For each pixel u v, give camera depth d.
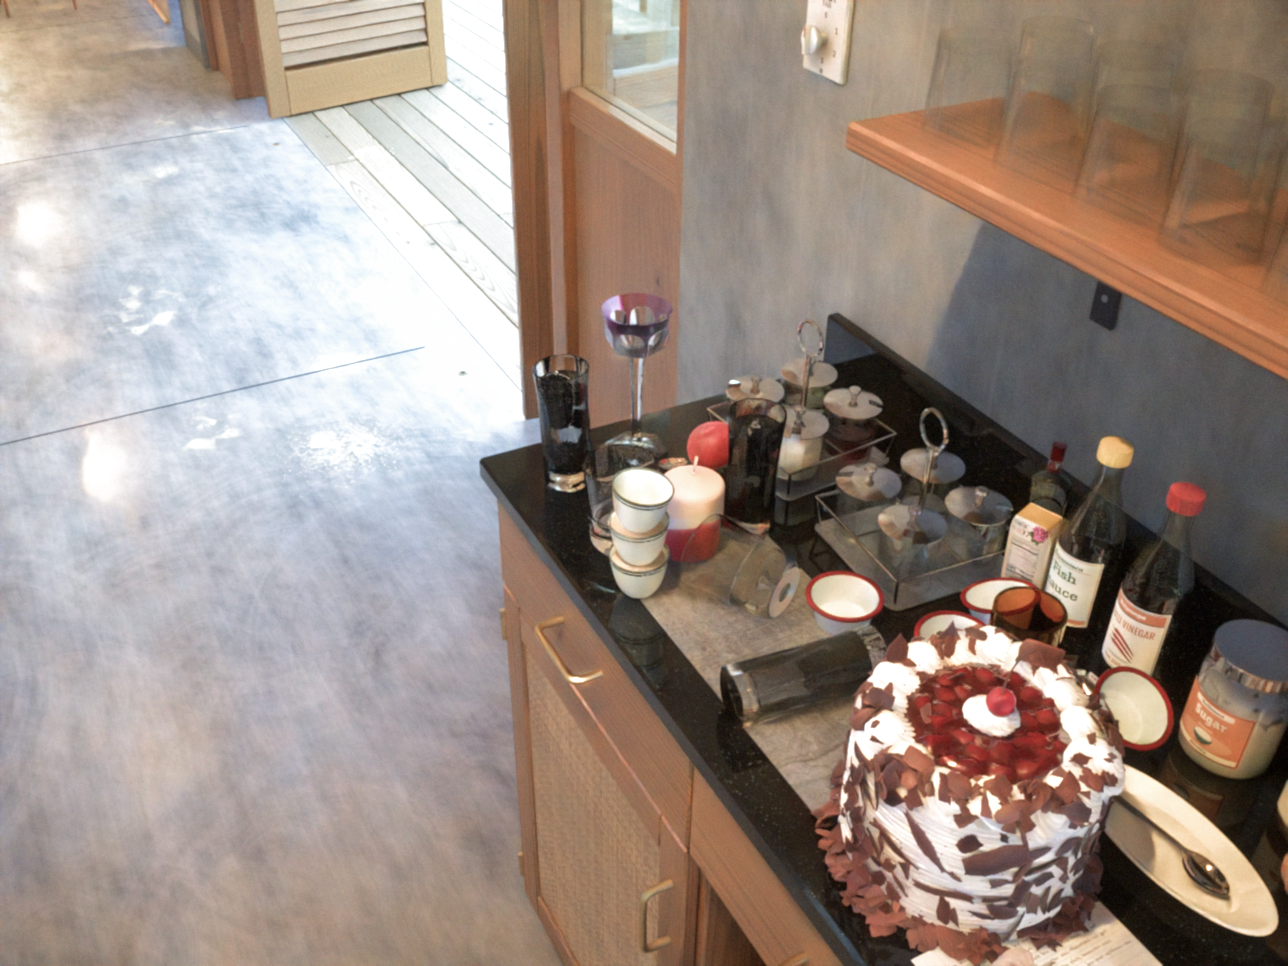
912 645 0.995
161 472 3.069
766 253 1.790
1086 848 0.908
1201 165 1.061
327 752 2.296
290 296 3.904
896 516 1.265
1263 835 1.026
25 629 2.573
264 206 4.534
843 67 1.503
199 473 3.067
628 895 1.468
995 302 1.380
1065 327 1.292
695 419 1.579
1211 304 0.836
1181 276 0.868
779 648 1.217
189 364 3.532
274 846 2.113
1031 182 1.019
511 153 2.860
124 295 3.907
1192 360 1.154
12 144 5.113
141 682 2.445
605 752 1.384
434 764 2.275
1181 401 1.178
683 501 1.280
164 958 1.926
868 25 1.450
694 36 1.811
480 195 4.632
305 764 2.271
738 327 1.920
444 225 4.389
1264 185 1.023
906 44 1.399
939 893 0.911
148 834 2.130
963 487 1.317
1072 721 0.927
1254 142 1.034
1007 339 1.378
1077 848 0.889
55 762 2.265
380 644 2.547
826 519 1.400
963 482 1.465
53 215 4.462
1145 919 0.957
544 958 1.937
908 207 1.473
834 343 1.656
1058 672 0.969
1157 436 1.217
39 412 3.306
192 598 2.664
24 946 1.937
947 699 0.952
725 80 1.766
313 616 2.619
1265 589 1.145
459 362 3.551
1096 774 0.885
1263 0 0.991
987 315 1.397
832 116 1.561
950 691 0.956
